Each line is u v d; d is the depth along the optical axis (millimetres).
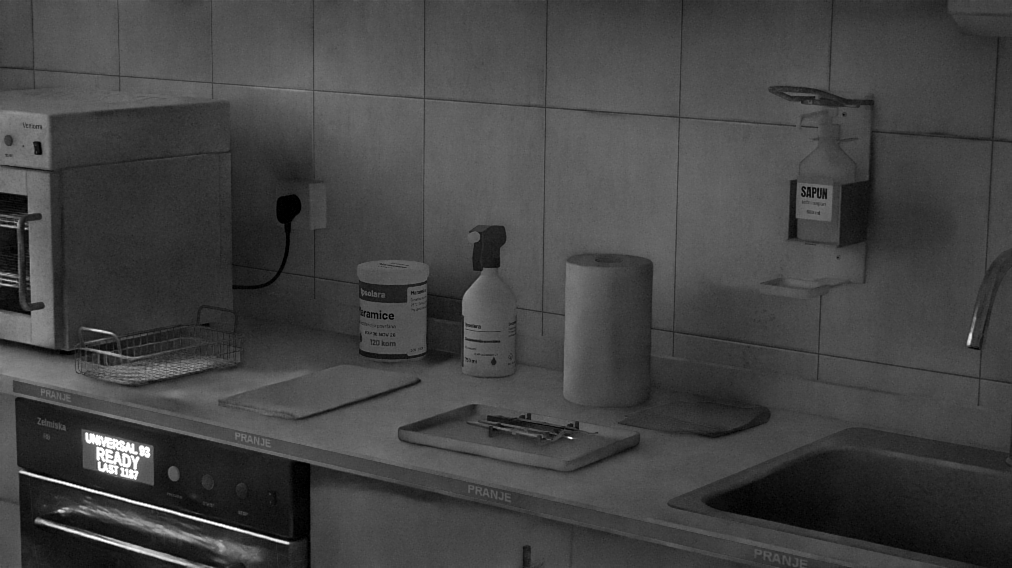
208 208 3352
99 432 2917
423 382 3008
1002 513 2528
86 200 3133
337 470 2671
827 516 2653
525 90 3090
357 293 3368
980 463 2564
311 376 2991
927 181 2688
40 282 3119
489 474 2491
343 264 3379
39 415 2999
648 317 2871
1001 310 2646
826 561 2170
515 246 3143
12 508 3124
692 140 2912
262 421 2752
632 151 2980
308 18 3354
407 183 3266
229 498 2761
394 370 3090
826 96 2607
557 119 3059
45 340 3130
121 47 3654
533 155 3097
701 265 2931
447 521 2560
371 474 2578
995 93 2611
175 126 3269
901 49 2686
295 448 2658
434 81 3201
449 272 3235
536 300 3131
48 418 2986
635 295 2840
